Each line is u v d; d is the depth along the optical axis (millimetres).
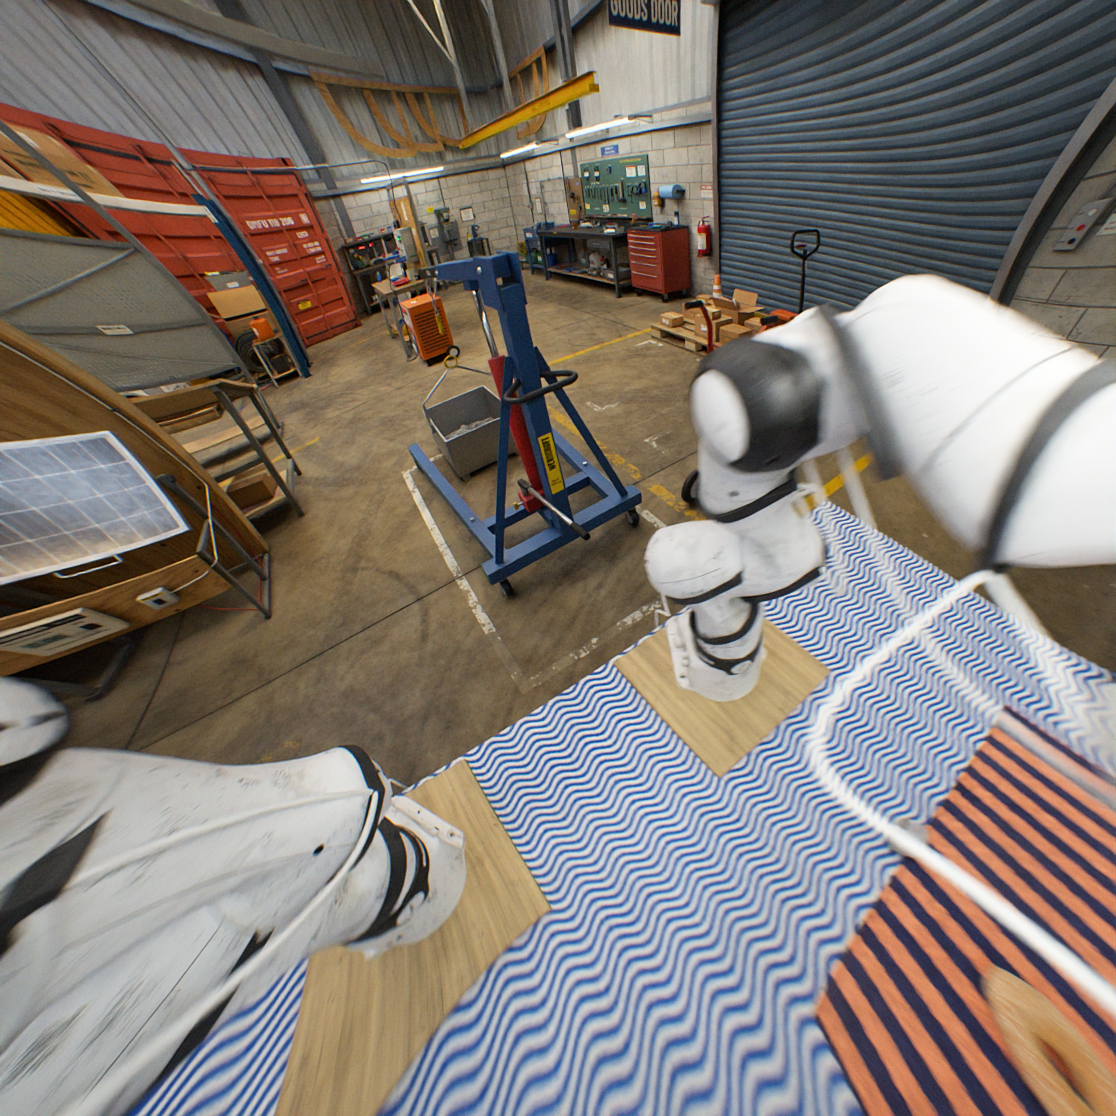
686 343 4153
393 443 3380
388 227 7005
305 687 1751
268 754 1511
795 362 261
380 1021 481
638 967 492
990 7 2306
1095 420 148
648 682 838
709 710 782
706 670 758
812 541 565
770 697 788
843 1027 450
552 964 500
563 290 6526
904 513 2315
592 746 756
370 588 2214
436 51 6309
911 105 2625
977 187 2547
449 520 2588
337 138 6143
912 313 207
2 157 4377
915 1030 450
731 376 286
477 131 5457
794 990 469
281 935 233
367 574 2295
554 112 6028
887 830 182
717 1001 467
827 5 2791
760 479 445
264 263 5443
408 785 1429
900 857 553
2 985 233
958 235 2746
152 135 5373
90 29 5057
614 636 1915
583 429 1934
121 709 1725
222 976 309
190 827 271
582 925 530
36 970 232
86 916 243
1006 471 171
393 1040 471
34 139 3405
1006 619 839
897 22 2556
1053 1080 428
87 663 1939
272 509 2870
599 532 2411
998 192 2478
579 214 6624
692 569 574
